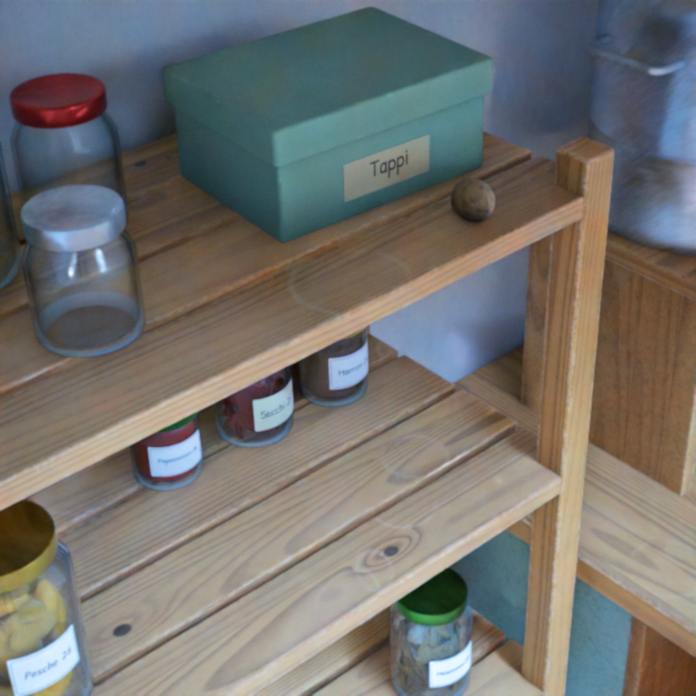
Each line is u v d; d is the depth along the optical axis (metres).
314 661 1.353
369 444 1.205
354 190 0.981
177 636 1.032
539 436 1.162
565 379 1.107
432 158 1.017
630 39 1.201
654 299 1.285
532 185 1.028
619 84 1.233
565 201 1.005
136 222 0.995
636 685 1.348
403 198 1.016
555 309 1.083
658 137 1.221
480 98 1.020
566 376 1.104
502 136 1.423
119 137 1.096
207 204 1.016
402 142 0.990
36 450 0.772
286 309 0.890
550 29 1.403
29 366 0.843
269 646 1.007
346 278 0.921
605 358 1.369
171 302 0.901
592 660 1.391
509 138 1.432
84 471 1.184
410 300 0.924
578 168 1.002
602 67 1.256
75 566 1.084
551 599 1.242
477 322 1.530
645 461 1.383
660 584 1.261
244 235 0.975
